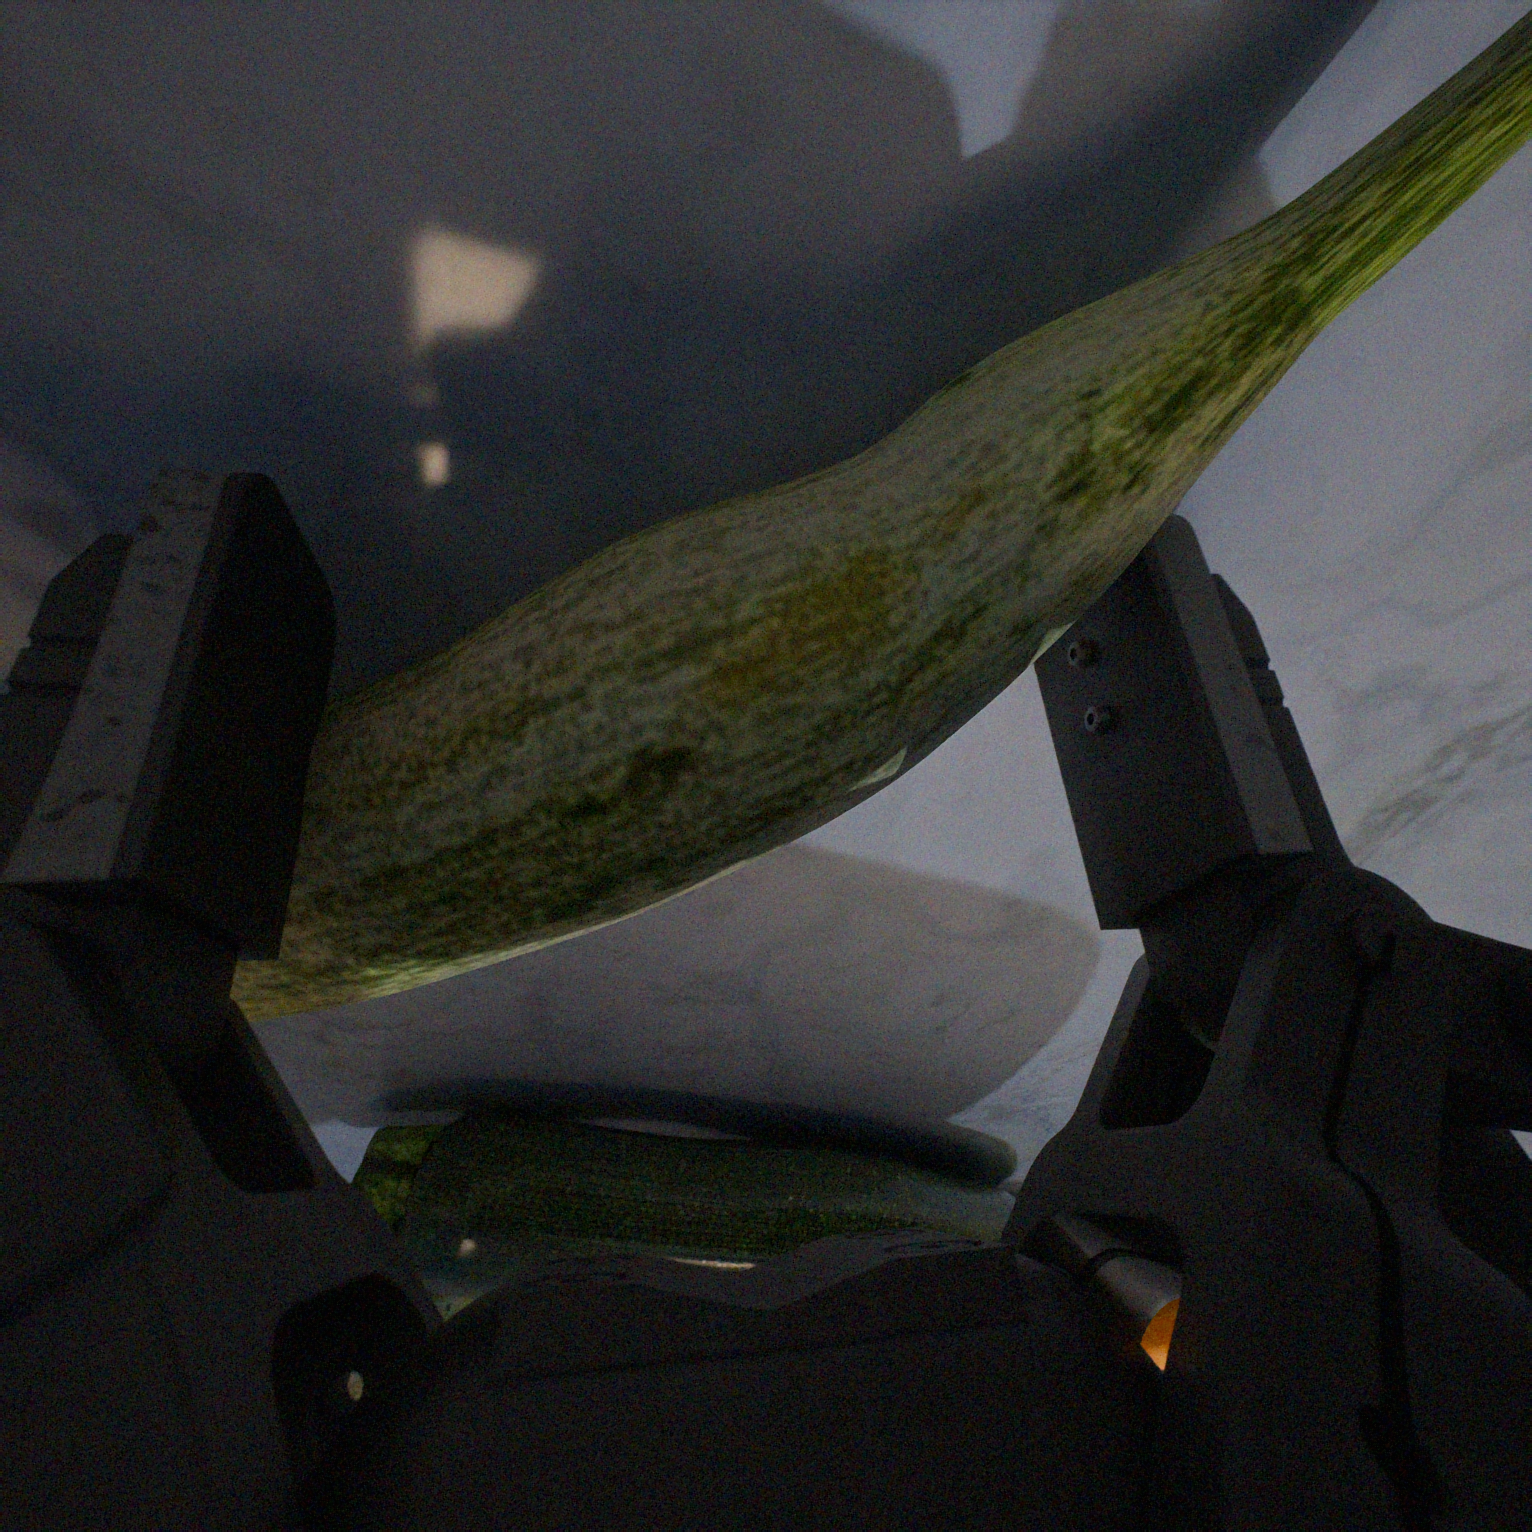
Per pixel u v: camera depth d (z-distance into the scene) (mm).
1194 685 69
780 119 64
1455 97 59
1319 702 120
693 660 65
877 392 80
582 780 68
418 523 84
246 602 65
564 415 78
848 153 66
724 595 66
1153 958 76
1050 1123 233
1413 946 58
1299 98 69
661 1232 168
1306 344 64
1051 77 65
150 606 59
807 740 67
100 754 54
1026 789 126
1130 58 65
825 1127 214
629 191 66
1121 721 78
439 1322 64
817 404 80
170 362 71
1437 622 111
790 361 77
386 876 75
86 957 50
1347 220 60
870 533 66
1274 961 58
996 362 67
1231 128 69
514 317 71
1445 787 139
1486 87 58
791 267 71
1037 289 75
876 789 77
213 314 69
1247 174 71
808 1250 62
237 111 61
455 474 81
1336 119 70
